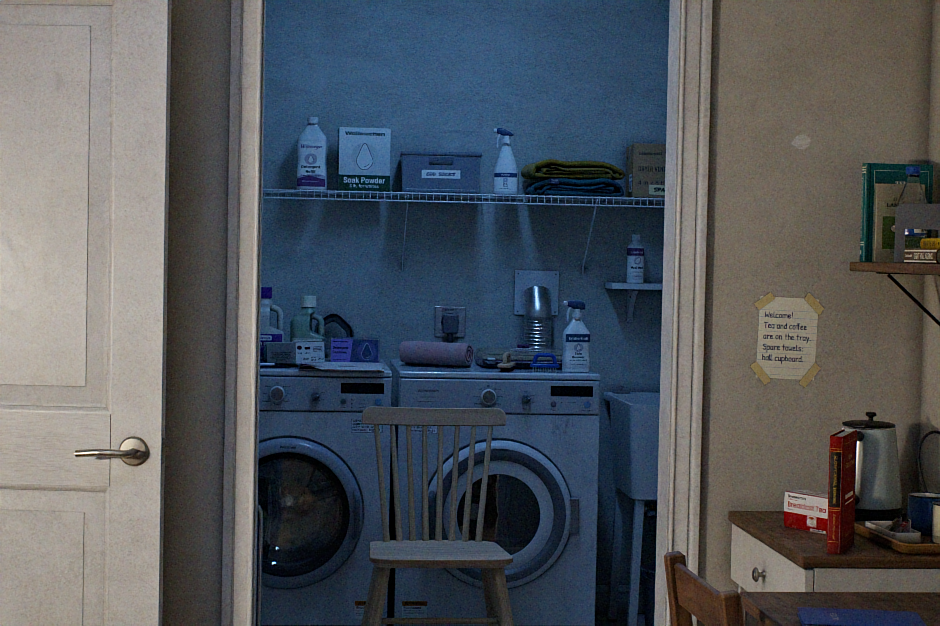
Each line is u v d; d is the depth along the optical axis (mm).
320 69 6722
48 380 3867
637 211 6849
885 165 4057
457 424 5794
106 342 3864
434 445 6012
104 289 3861
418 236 6778
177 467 4046
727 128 4130
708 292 4140
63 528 3875
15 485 3879
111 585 3870
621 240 6848
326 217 6744
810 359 4167
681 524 4145
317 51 6718
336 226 6749
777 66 4135
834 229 4162
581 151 6821
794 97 4142
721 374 4150
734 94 4129
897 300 4181
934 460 4097
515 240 6811
